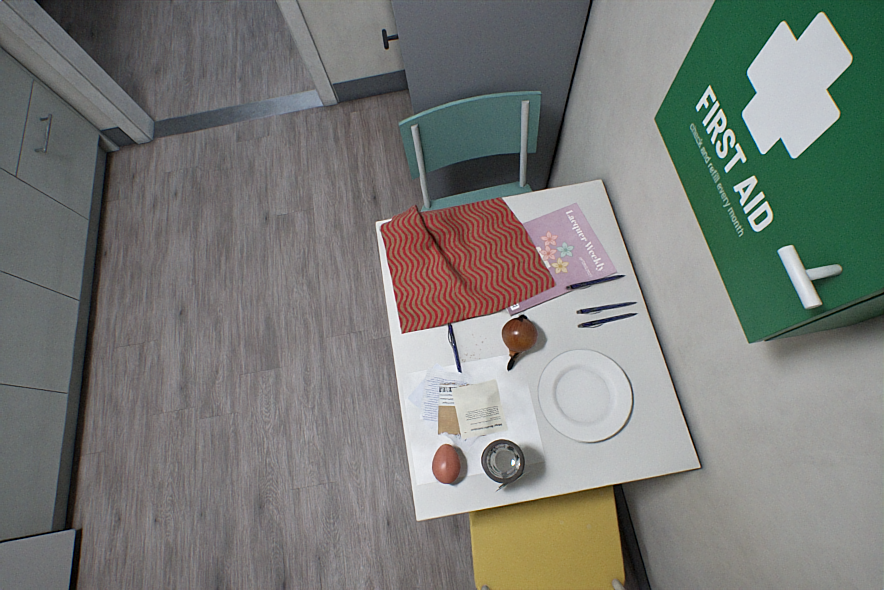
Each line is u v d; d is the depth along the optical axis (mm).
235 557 1562
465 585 1483
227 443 1696
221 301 1897
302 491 1619
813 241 383
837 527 570
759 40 401
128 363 1835
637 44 830
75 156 1932
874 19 303
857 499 531
